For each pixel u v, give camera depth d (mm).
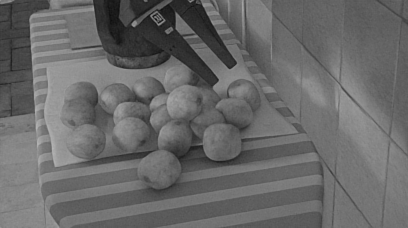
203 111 941
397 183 872
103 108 1031
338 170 1060
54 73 1174
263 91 1087
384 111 878
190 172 897
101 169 912
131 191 866
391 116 864
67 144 925
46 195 870
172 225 803
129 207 837
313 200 834
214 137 893
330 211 1121
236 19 1526
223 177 884
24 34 3747
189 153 937
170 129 901
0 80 3259
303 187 858
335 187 1083
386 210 915
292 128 983
